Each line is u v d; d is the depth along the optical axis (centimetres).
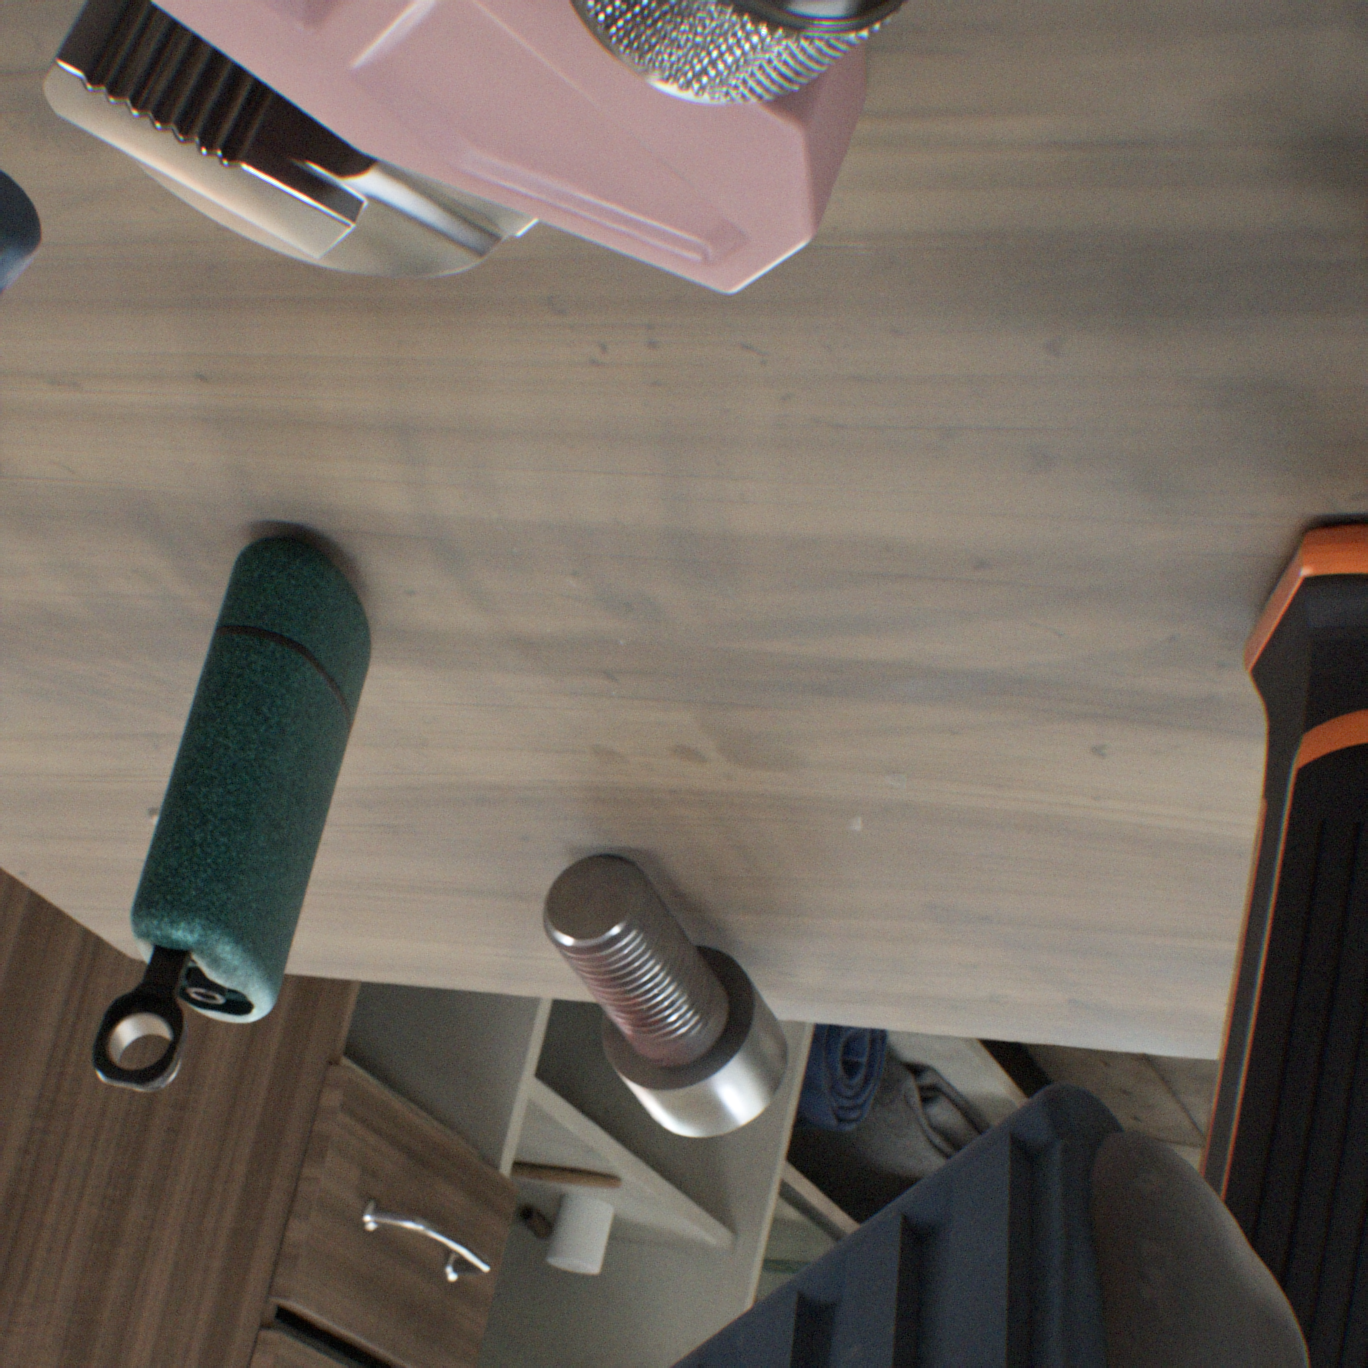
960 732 44.7
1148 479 35.9
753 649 43.7
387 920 60.8
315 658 43.3
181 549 45.2
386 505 42.0
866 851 50.5
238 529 44.0
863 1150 331.9
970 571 39.5
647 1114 284.6
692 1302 275.8
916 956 55.0
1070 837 47.6
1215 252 30.8
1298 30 26.7
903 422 36.1
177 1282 207.0
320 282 36.3
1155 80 28.1
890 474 37.5
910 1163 332.7
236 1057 211.4
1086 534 37.7
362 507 42.3
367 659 45.5
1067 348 33.5
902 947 54.7
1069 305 32.6
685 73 24.9
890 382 35.3
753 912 54.9
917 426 36.1
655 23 24.5
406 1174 215.1
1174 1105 358.6
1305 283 30.8
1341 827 34.7
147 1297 207.6
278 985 44.2
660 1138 283.1
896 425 36.2
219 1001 43.7
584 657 45.5
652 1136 283.6
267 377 39.1
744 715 46.2
